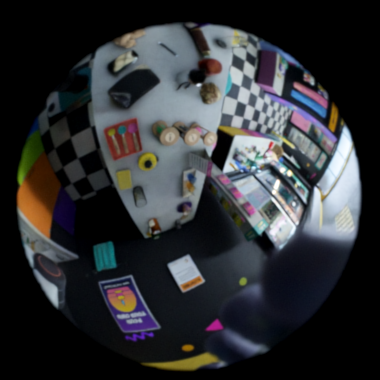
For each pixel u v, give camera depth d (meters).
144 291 0.723
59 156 0.583
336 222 0.661
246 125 1.766
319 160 1.580
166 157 0.536
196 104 0.381
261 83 0.859
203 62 0.190
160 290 0.760
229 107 1.322
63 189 0.793
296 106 0.748
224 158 1.536
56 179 0.633
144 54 0.111
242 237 1.190
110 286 0.648
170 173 0.629
